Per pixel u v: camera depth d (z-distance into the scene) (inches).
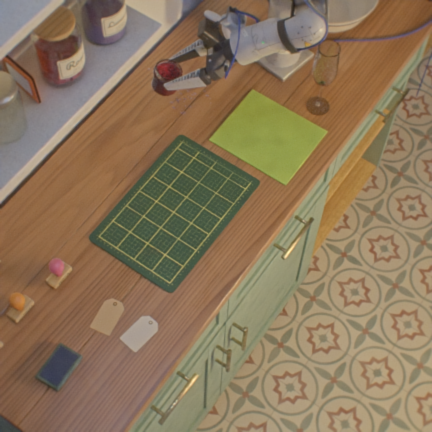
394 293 111.96
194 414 94.83
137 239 76.64
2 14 54.80
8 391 69.45
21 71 64.13
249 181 79.98
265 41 69.59
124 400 69.27
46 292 73.94
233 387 105.10
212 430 102.36
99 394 69.48
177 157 81.17
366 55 88.12
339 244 115.46
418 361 107.30
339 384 105.58
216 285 74.61
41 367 70.11
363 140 104.76
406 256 114.76
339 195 114.74
